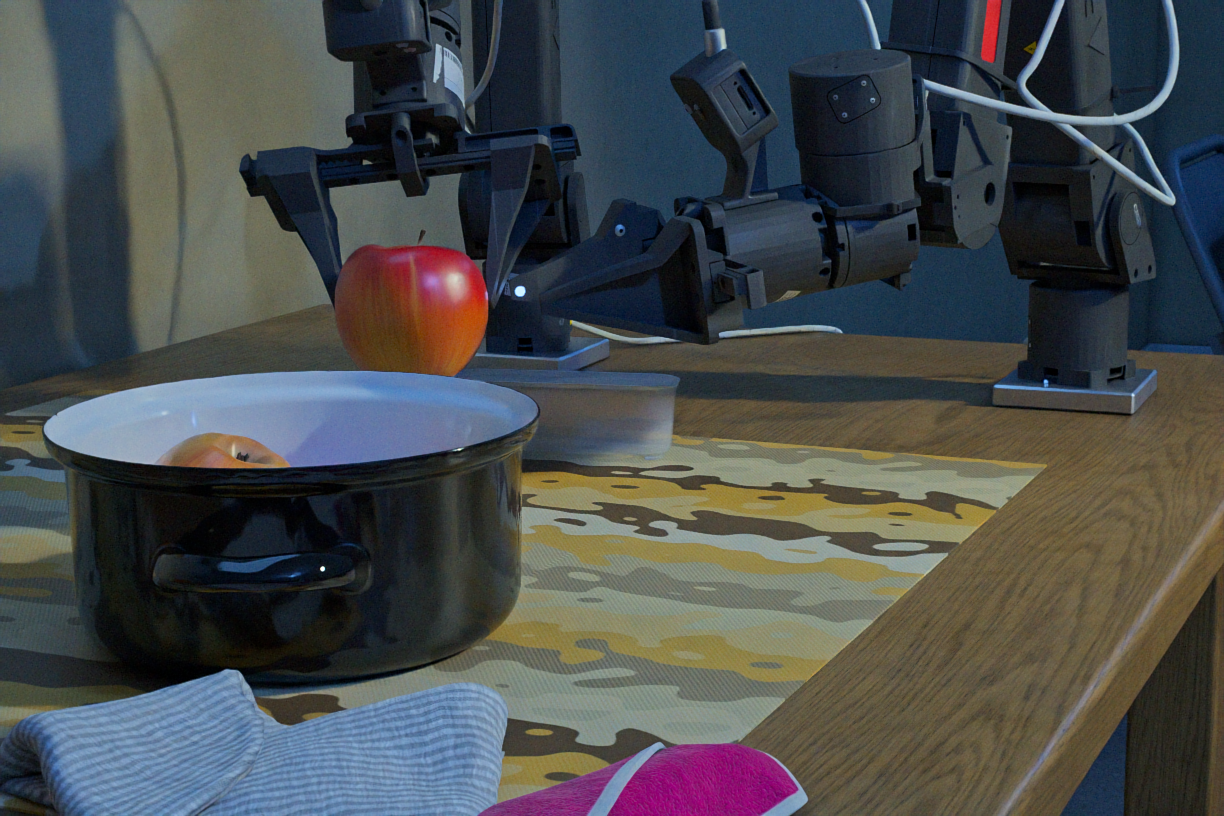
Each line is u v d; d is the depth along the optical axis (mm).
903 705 814
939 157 1166
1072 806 2716
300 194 1107
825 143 1111
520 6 1429
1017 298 4208
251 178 1135
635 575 988
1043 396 1346
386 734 726
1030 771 747
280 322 1724
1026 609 933
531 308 1488
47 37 1545
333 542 819
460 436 968
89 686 844
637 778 674
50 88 1552
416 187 1131
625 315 1081
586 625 914
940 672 851
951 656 871
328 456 995
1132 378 1372
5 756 732
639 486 1158
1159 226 5423
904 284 1157
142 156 1655
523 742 776
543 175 1123
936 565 1003
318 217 1109
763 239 1104
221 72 1742
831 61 1129
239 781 701
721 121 1093
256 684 844
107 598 849
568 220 1487
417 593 839
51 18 1548
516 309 1488
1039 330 1359
